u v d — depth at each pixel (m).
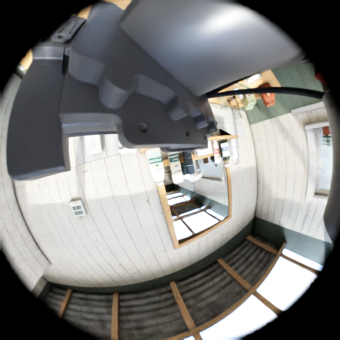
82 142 0.413
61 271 0.289
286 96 0.336
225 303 0.272
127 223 0.502
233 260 0.714
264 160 0.791
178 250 0.614
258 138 0.799
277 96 0.417
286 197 0.560
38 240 0.255
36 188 0.297
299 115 0.298
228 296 0.328
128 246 0.502
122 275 0.478
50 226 0.324
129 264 0.501
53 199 0.350
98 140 0.410
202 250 0.691
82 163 0.420
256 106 0.679
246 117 0.841
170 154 0.467
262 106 0.614
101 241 0.448
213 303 0.309
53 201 0.349
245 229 0.922
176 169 0.471
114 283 0.450
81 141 0.413
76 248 0.383
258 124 0.743
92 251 0.423
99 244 0.443
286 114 0.413
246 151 0.818
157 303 0.385
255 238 0.876
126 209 0.501
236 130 0.763
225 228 0.763
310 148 0.279
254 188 0.905
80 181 0.418
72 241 0.378
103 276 0.427
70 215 0.390
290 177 0.514
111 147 0.469
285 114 0.423
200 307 0.306
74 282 0.315
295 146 0.422
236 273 0.517
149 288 0.552
